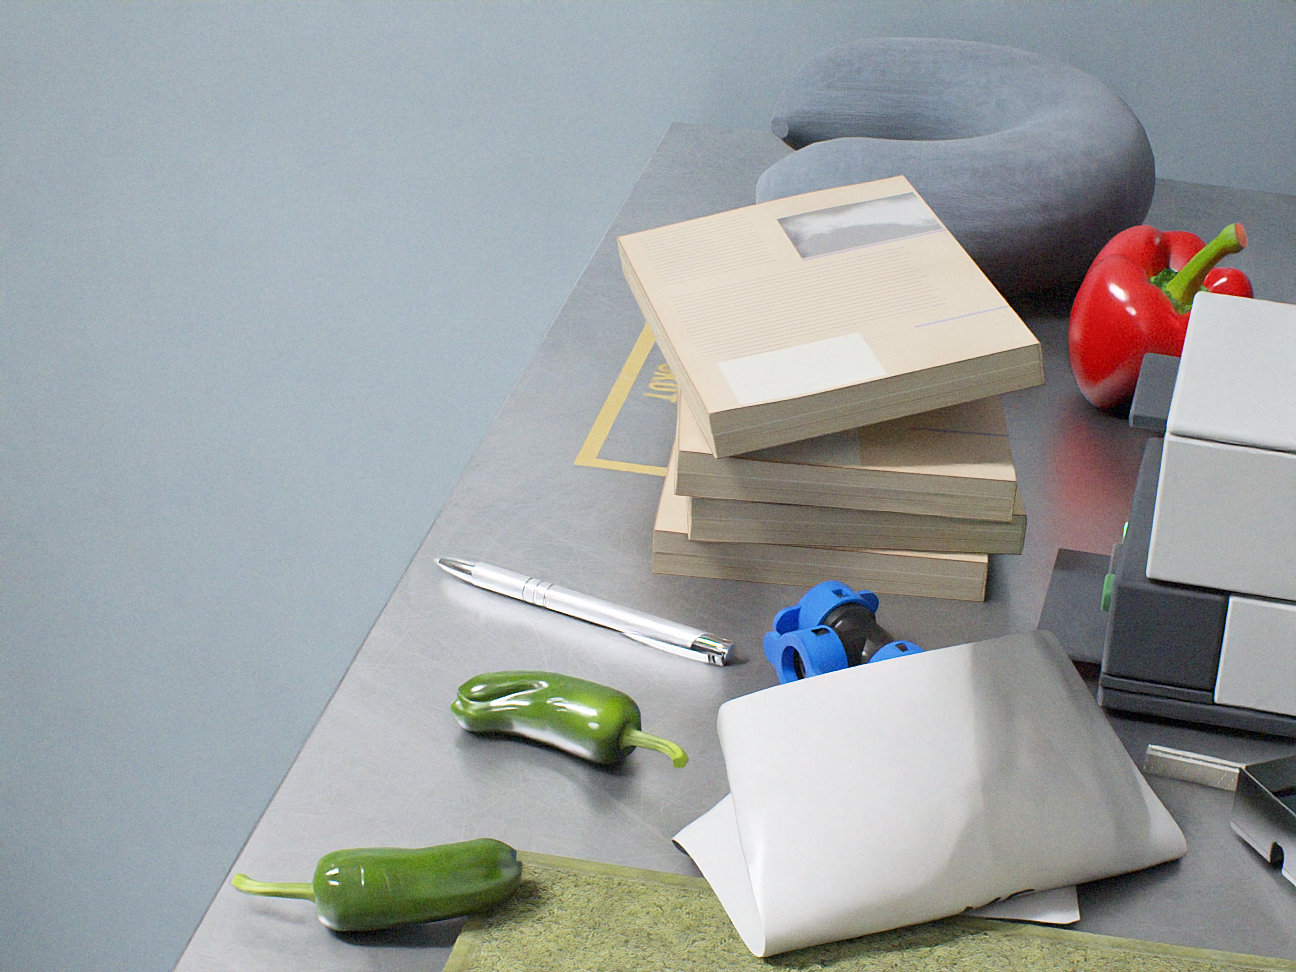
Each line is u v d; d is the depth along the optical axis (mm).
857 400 1167
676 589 1202
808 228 1320
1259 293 1521
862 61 1604
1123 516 1280
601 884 1001
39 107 1840
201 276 1871
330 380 1885
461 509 1258
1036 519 1273
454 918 985
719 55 1734
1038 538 1257
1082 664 1160
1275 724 1104
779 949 958
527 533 1241
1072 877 1001
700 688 1131
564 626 1170
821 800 972
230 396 1905
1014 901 1002
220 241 1857
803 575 1207
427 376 1869
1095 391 1361
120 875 2103
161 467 1940
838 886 962
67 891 2120
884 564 1200
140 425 1929
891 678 979
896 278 1254
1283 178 1695
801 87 1608
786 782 977
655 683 1133
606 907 988
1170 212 1622
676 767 1052
